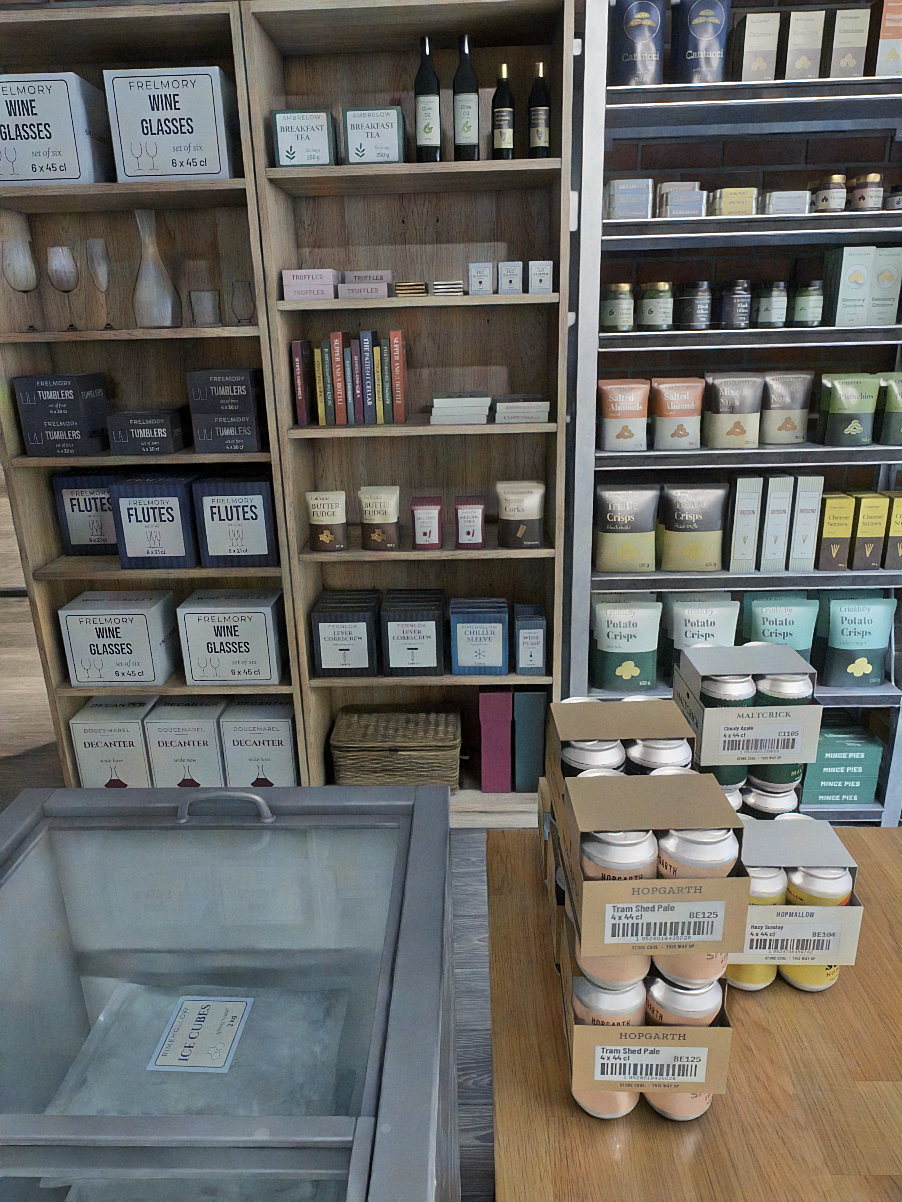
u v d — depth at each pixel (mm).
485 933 2203
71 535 2543
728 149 2334
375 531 2351
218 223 2400
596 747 847
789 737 999
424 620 2433
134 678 2520
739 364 2521
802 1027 885
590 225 2062
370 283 2140
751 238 2377
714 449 2254
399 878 1038
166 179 2077
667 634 2545
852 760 2535
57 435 2290
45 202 2202
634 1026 741
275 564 2393
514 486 2329
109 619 2461
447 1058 980
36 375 2316
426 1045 777
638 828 704
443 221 2381
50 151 2066
